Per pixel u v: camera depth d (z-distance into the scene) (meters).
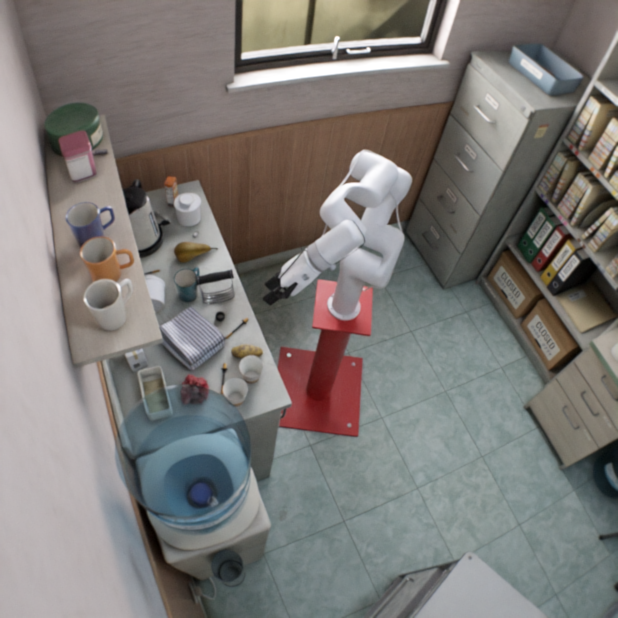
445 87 2.311
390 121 2.358
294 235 2.807
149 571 1.080
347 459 2.348
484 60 2.083
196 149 2.041
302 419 2.427
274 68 1.948
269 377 1.566
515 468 2.393
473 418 2.533
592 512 2.279
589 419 2.108
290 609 1.934
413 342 2.759
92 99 1.655
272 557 2.055
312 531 2.139
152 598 0.979
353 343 2.715
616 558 2.143
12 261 0.740
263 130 2.100
